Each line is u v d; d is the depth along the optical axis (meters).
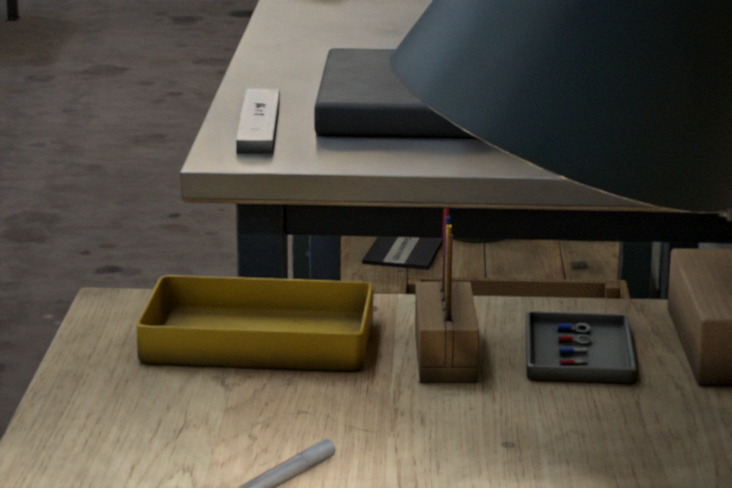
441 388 1.210
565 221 1.472
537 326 1.305
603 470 1.098
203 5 5.838
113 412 1.172
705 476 1.091
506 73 0.635
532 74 0.631
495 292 2.829
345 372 1.234
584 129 0.628
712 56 0.637
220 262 3.617
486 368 1.241
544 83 0.630
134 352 1.264
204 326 1.302
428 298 1.257
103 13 5.724
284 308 1.324
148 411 1.174
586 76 0.627
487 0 0.647
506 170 1.436
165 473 1.092
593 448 1.126
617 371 1.213
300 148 1.489
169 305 1.330
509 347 1.276
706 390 1.208
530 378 1.221
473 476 1.090
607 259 3.081
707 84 0.639
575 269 3.035
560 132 0.629
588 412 1.176
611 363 1.243
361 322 1.310
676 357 1.260
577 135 0.629
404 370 1.237
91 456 1.113
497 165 1.448
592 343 1.276
